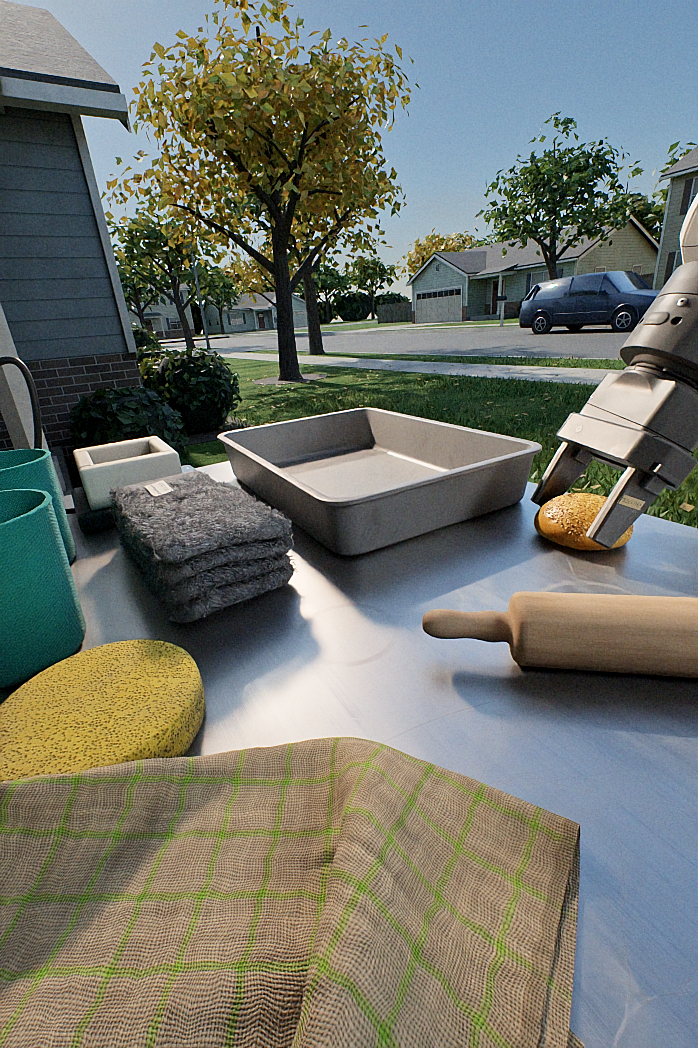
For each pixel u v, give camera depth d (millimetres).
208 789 214
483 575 375
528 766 219
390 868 163
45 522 294
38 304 4017
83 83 3554
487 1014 141
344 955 137
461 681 271
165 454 533
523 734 235
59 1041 142
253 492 605
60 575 307
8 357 436
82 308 4177
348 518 396
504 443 523
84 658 279
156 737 222
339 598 361
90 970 159
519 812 193
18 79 3296
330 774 214
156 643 287
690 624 244
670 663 246
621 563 376
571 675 269
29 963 163
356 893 152
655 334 358
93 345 4295
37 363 4119
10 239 3816
